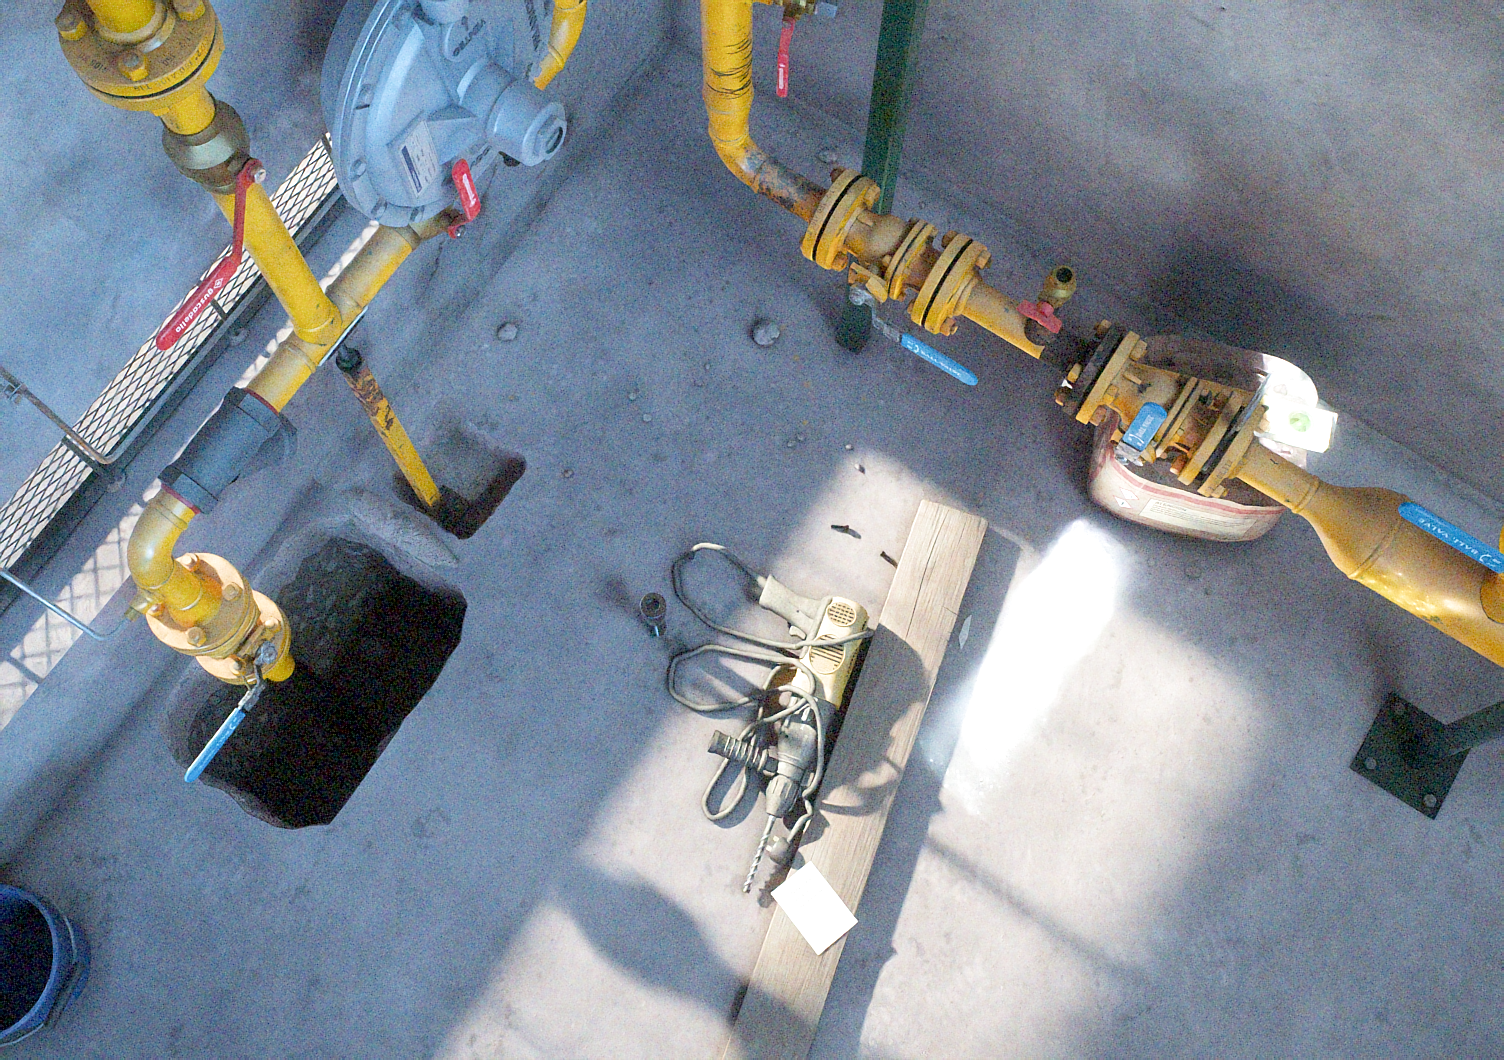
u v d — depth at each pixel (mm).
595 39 2434
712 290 2527
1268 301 2309
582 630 2341
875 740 2259
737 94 1800
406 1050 2146
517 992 2171
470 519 2481
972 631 2339
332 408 2336
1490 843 2235
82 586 2074
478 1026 2156
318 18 1766
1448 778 2260
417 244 1831
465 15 1505
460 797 2259
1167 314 2497
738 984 2174
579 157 2604
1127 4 1959
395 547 2389
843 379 2475
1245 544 2383
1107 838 2238
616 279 2534
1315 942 2191
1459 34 1689
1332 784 2263
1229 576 2367
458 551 2382
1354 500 1779
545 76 1897
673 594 2359
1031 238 2544
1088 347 1854
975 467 2425
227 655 1958
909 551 2353
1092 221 2410
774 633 2339
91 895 2215
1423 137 1847
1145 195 2272
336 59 1536
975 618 2346
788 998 2142
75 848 2237
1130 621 2344
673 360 2486
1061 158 2319
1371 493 1781
